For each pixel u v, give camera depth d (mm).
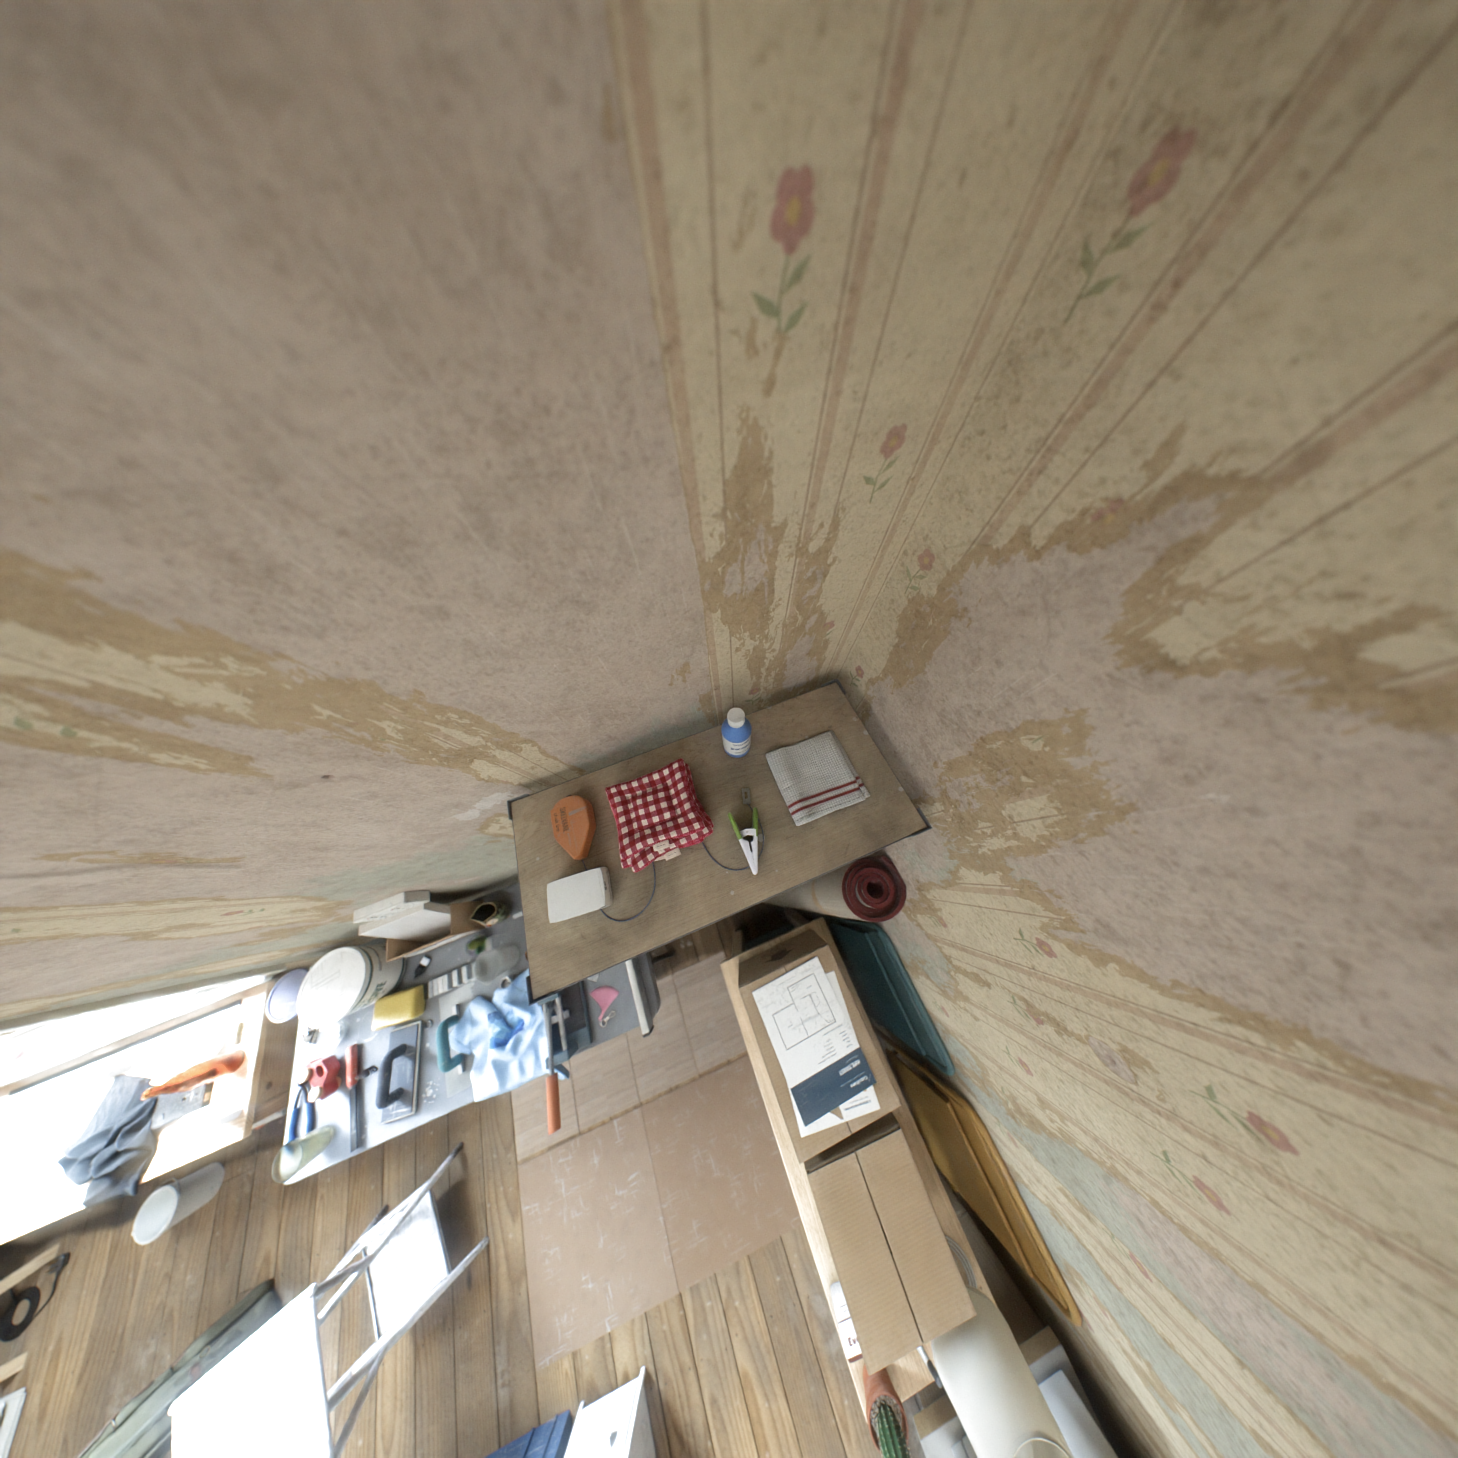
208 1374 893
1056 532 287
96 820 341
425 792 534
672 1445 1146
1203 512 211
